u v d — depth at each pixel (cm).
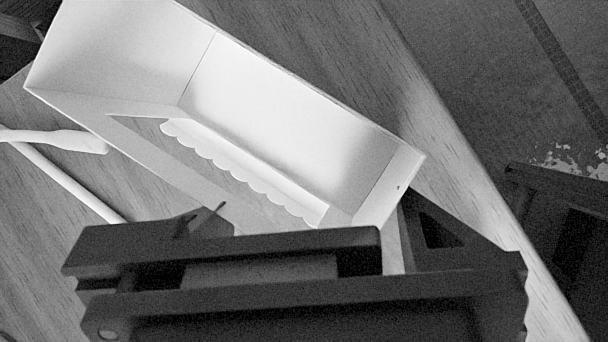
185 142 29.6
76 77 19.6
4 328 34.3
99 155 31.9
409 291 10.3
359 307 10.4
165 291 11.2
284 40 29.2
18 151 32.8
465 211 28.5
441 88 96.9
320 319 10.4
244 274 11.6
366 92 28.8
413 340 9.7
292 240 12.0
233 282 11.5
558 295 28.2
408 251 15.3
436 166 28.5
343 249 11.7
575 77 92.8
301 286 10.8
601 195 57.1
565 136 94.1
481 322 10.6
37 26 91.4
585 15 91.5
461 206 28.5
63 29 17.4
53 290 33.4
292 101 29.3
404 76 28.3
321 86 29.1
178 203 31.3
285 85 29.3
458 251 14.1
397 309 10.4
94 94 21.4
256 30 29.4
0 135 31.1
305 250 11.7
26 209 33.1
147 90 25.8
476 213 28.4
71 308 33.3
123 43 21.3
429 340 9.7
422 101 28.3
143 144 18.9
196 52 28.8
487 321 10.6
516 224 28.2
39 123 32.3
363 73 28.7
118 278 13.1
